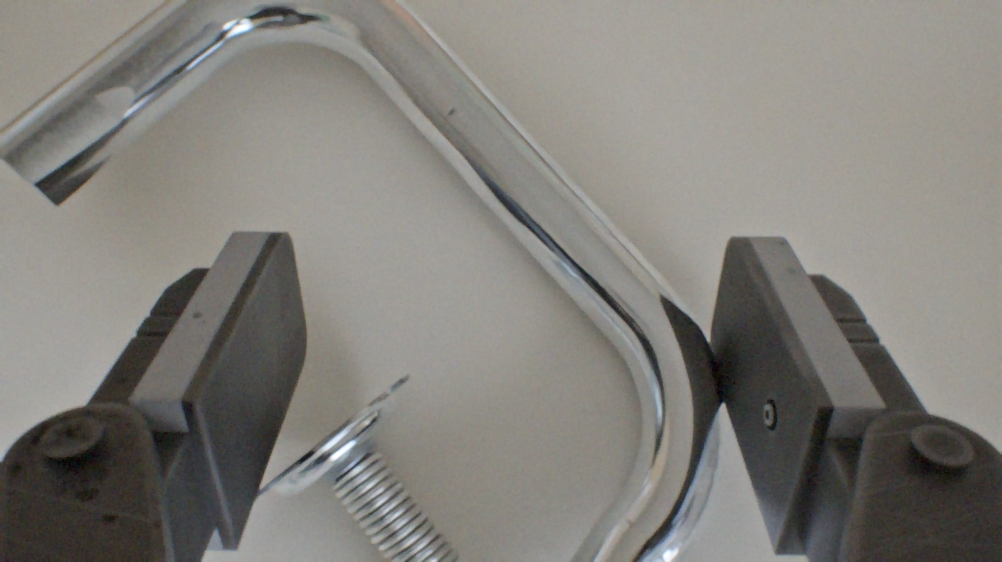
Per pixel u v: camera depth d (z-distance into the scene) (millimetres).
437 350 121
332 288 122
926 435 69
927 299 123
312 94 129
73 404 119
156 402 76
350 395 119
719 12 132
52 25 131
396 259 123
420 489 116
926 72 130
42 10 132
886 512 64
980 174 127
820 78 130
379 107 128
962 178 127
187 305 89
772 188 126
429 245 124
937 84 130
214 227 124
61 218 124
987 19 132
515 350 121
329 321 121
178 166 126
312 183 126
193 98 129
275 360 101
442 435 118
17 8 132
